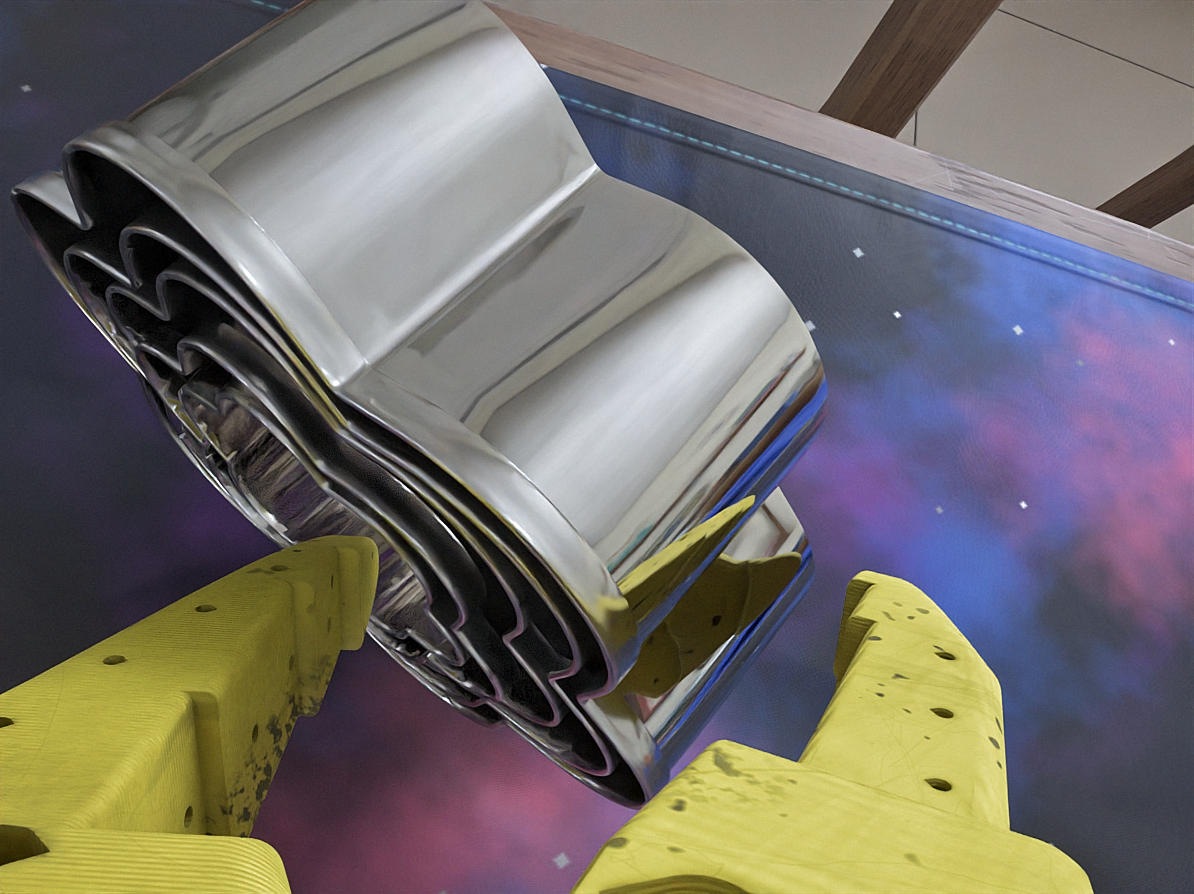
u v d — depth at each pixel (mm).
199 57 161
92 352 143
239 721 76
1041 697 170
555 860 140
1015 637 172
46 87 153
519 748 144
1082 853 163
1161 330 203
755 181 185
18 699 68
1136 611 181
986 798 65
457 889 136
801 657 160
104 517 137
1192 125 1373
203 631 79
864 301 184
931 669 82
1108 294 201
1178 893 166
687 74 191
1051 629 174
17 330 141
